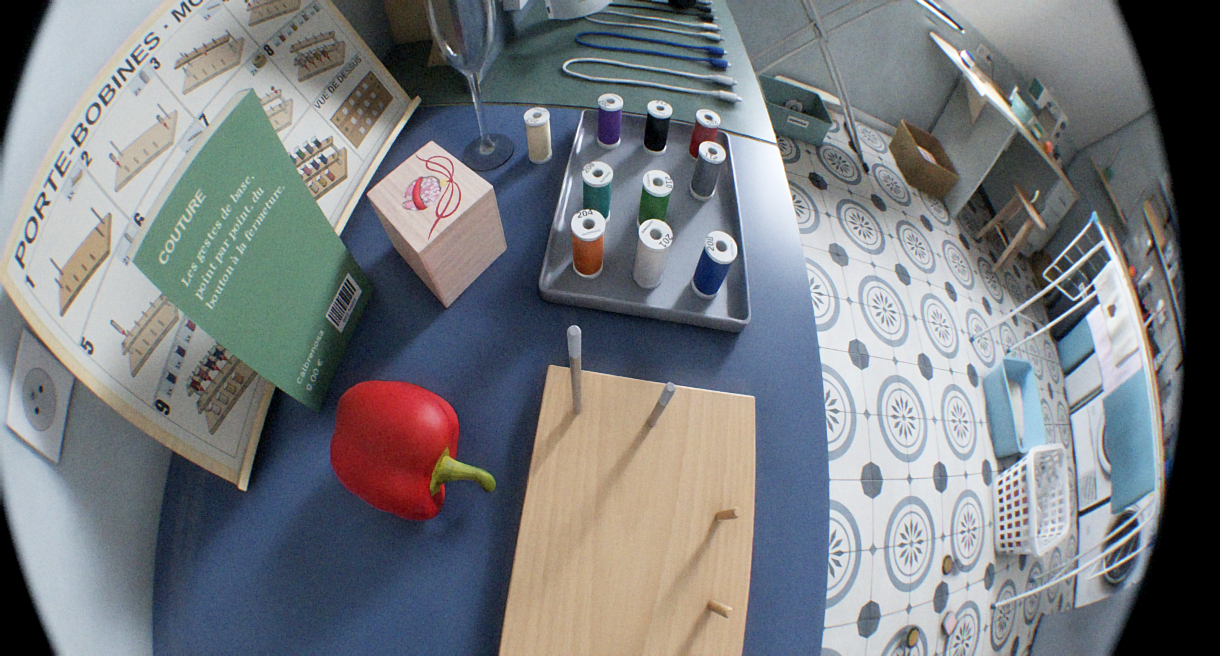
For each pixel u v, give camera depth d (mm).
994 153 1029
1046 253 1244
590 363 268
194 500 198
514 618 180
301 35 261
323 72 294
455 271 273
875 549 806
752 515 205
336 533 208
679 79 444
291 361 212
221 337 148
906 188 1525
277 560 192
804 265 309
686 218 324
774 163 371
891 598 725
